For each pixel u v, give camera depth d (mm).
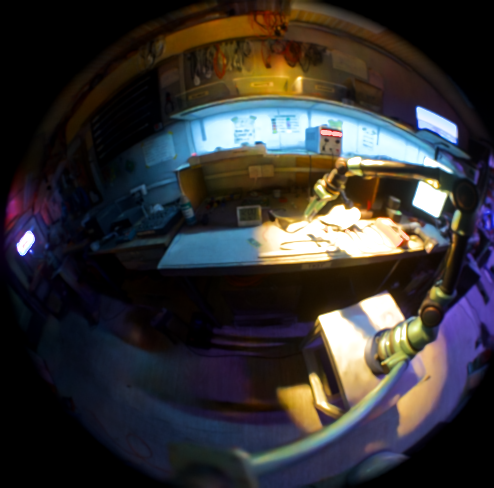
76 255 1076
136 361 731
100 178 777
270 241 568
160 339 941
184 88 474
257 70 442
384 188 973
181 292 1105
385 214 656
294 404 574
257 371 787
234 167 937
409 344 192
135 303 1208
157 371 713
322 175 959
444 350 376
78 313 914
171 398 560
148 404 455
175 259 531
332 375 539
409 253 466
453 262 107
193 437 328
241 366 819
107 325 931
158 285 1165
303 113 658
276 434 399
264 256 498
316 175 963
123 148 664
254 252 527
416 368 208
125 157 733
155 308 1181
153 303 1225
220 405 581
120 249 656
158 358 804
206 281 1194
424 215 686
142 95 404
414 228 511
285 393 646
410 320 239
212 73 430
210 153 564
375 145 728
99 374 457
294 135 773
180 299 1273
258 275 748
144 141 693
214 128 727
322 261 478
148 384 601
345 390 266
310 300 1191
